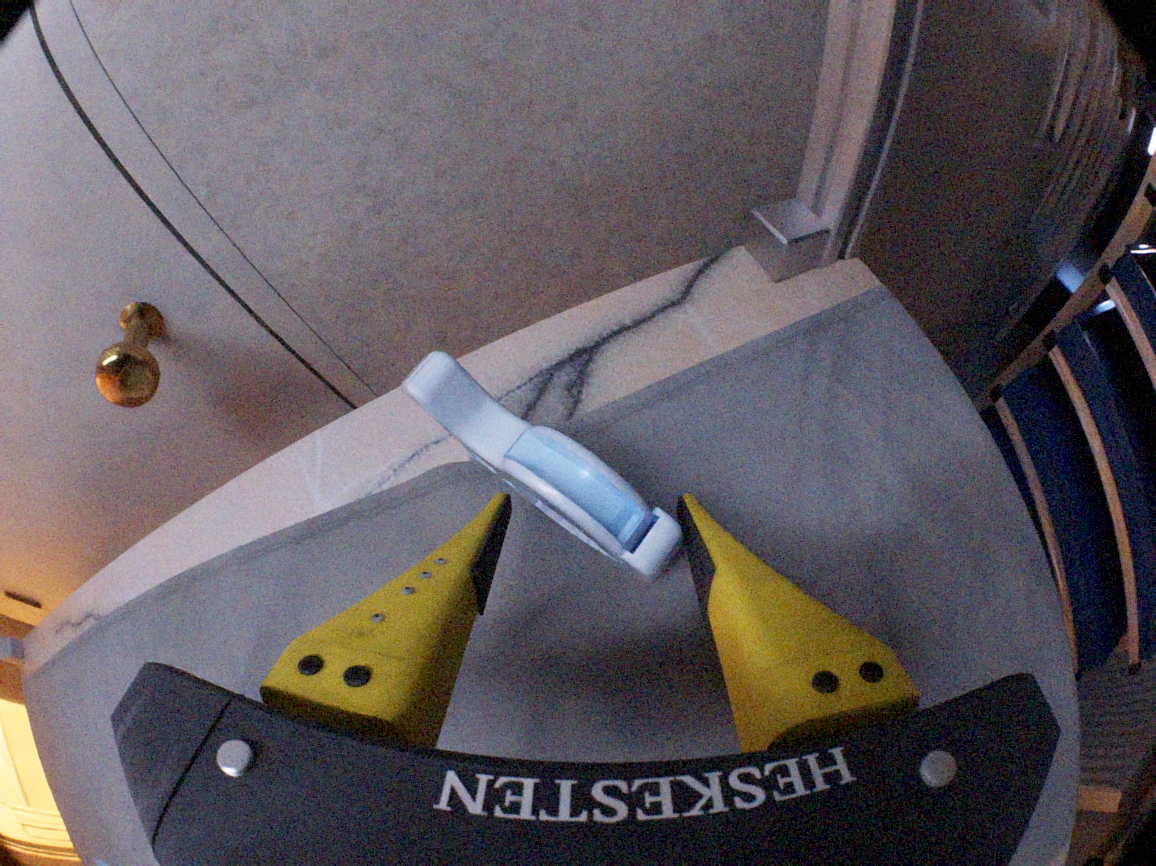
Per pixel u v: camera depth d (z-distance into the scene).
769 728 0.053
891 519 0.142
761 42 0.158
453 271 0.247
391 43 0.120
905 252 0.394
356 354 0.272
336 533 0.174
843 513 0.147
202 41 0.074
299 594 0.165
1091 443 0.335
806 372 0.171
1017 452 0.530
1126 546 0.246
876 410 0.160
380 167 0.172
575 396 0.183
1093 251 1.151
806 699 0.052
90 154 0.075
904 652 0.122
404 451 0.185
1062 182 0.350
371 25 0.109
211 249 0.160
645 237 0.276
